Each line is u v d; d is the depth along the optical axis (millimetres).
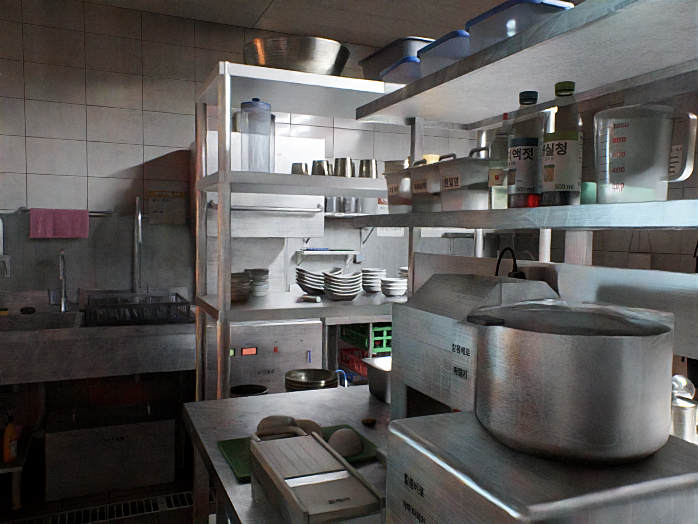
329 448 1051
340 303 1927
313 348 3370
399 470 806
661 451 740
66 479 2979
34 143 3377
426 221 1419
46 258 3429
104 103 3503
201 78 3706
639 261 3957
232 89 1864
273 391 3292
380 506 862
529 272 1304
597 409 667
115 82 3520
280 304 1879
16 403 3412
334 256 4110
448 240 4459
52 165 3416
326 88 1829
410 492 778
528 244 4747
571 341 669
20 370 2791
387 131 4216
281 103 2055
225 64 1687
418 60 1566
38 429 3108
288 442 1094
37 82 3368
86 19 3446
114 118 3527
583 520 603
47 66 3383
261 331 3247
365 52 4120
